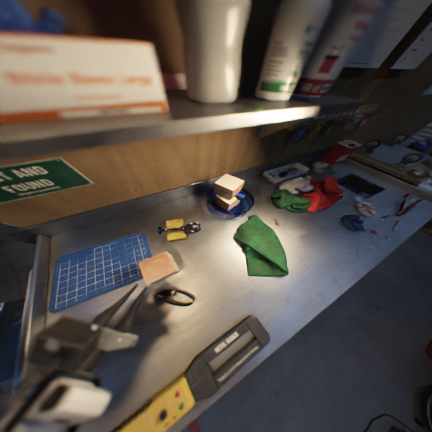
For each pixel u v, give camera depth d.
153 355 0.347
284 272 0.468
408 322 1.038
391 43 0.430
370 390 0.816
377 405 0.782
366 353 0.918
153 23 0.231
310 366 0.867
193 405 0.301
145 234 0.564
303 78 0.301
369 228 0.639
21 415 0.165
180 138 0.431
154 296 0.428
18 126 0.150
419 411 0.775
